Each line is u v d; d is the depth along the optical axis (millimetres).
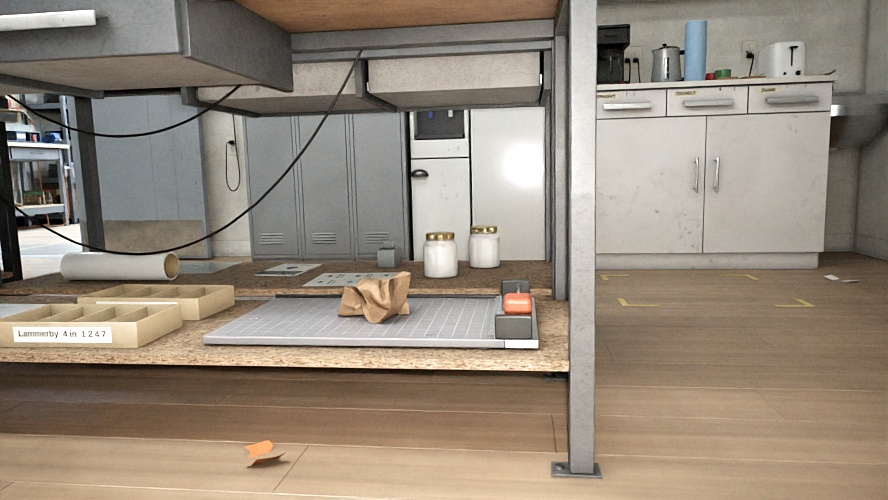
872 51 3255
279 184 3370
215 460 1122
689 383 1453
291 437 1211
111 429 1272
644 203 2991
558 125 1419
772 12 3353
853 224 3440
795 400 1334
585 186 966
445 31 1424
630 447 1131
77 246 4756
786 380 1457
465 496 976
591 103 948
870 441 1131
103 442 1210
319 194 3348
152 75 1301
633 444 1143
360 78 1643
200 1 1043
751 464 1056
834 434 1164
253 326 1208
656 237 3004
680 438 1163
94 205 2265
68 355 1126
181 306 1356
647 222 3000
